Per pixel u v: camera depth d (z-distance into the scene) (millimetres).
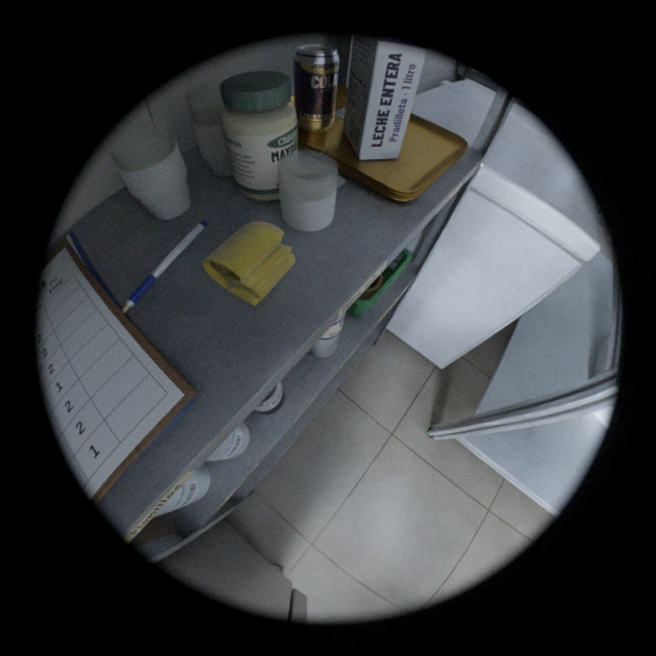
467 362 1228
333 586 805
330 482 968
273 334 249
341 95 471
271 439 534
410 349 1238
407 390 1149
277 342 246
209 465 501
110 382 191
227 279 269
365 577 824
